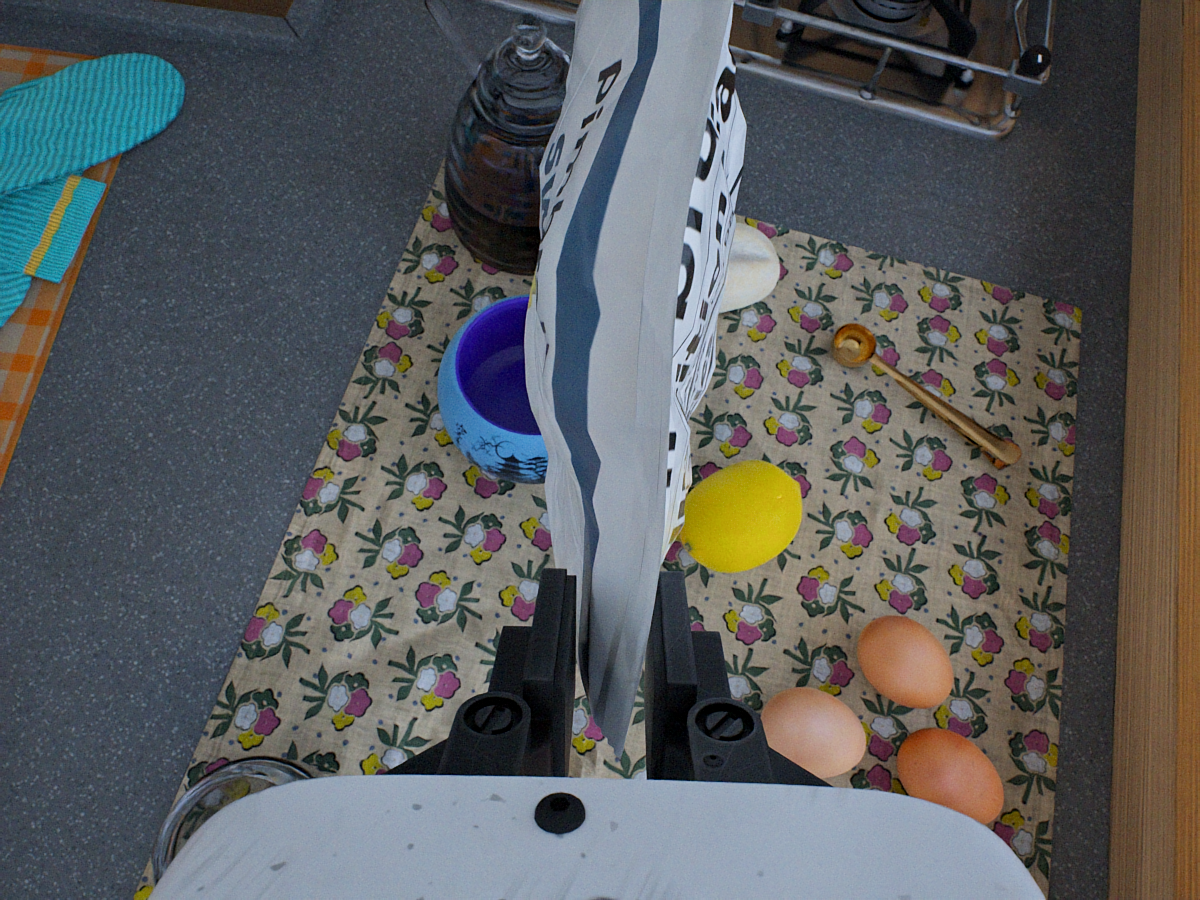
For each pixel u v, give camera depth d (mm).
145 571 483
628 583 169
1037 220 630
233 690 464
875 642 469
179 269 553
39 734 449
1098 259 622
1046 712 499
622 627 167
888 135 646
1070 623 521
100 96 586
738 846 97
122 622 472
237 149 590
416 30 642
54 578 478
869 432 554
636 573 165
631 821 100
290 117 603
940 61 605
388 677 474
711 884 93
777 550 479
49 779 442
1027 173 645
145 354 530
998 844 101
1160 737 461
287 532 497
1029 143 656
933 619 513
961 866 97
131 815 439
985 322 593
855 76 655
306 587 487
